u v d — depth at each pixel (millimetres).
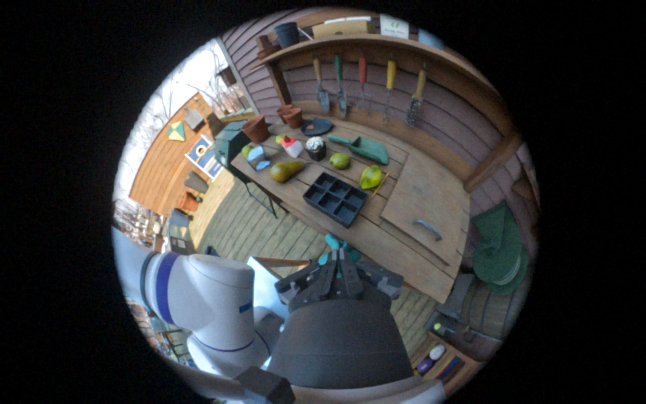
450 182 345
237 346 113
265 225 1402
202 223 1630
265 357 168
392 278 97
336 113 538
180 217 1468
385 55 128
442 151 343
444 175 358
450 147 324
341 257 155
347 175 428
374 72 248
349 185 360
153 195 775
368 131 501
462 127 202
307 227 1324
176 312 59
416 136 388
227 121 1450
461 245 285
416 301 920
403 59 110
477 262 311
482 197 317
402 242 336
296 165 420
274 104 708
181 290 85
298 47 128
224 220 1539
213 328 99
